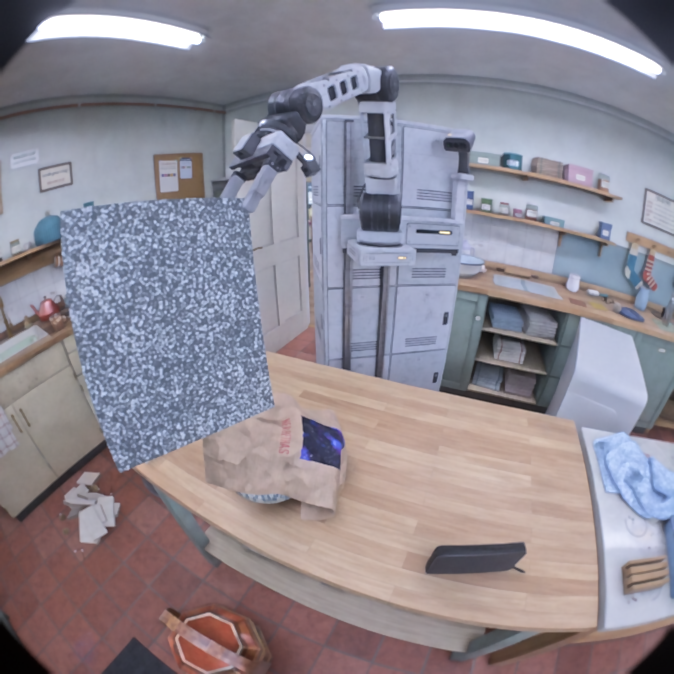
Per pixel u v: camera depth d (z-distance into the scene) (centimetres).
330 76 47.0
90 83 108.8
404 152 92.8
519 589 41.7
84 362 26.5
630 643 45.0
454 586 45.2
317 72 186.2
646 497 50.0
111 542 112.8
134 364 31.1
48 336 125.8
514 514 58.0
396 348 130.3
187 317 35.6
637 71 60.6
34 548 89.7
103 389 28.3
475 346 202.9
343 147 89.3
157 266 31.8
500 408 92.3
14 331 131.2
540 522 54.7
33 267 137.5
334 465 57.5
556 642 42.9
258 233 231.4
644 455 65.5
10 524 94.1
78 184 152.7
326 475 55.5
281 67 170.7
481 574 46.6
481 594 42.6
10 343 123.0
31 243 127.0
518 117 167.8
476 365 245.9
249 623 70.7
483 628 72.3
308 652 82.1
